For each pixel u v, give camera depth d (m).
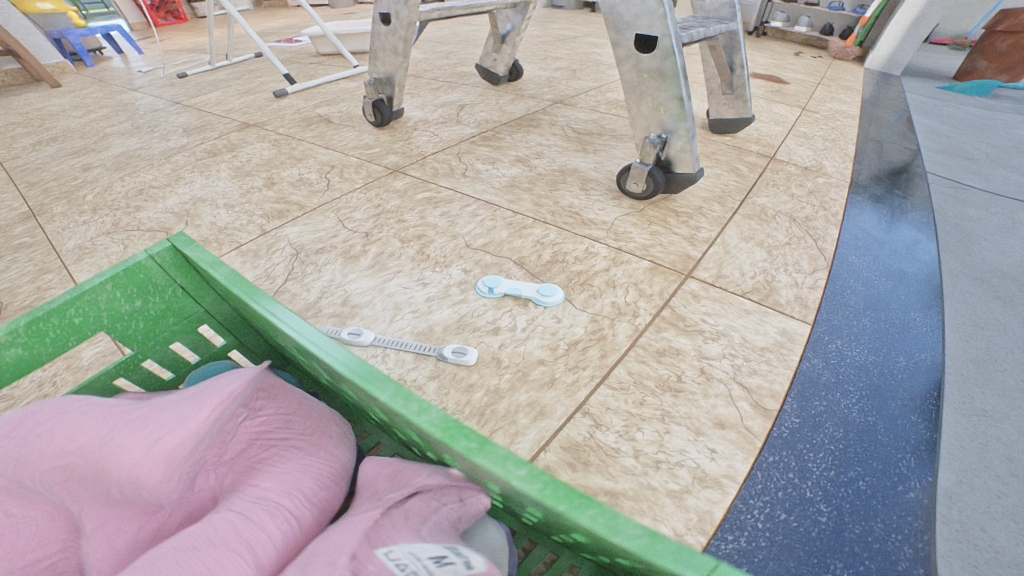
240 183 0.717
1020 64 1.506
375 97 0.821
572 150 0.791
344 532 0.161
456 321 0.469
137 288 0.249
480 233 0.590
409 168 0.738
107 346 0.434
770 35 2.234
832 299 0.487
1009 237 0.603
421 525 0.188
